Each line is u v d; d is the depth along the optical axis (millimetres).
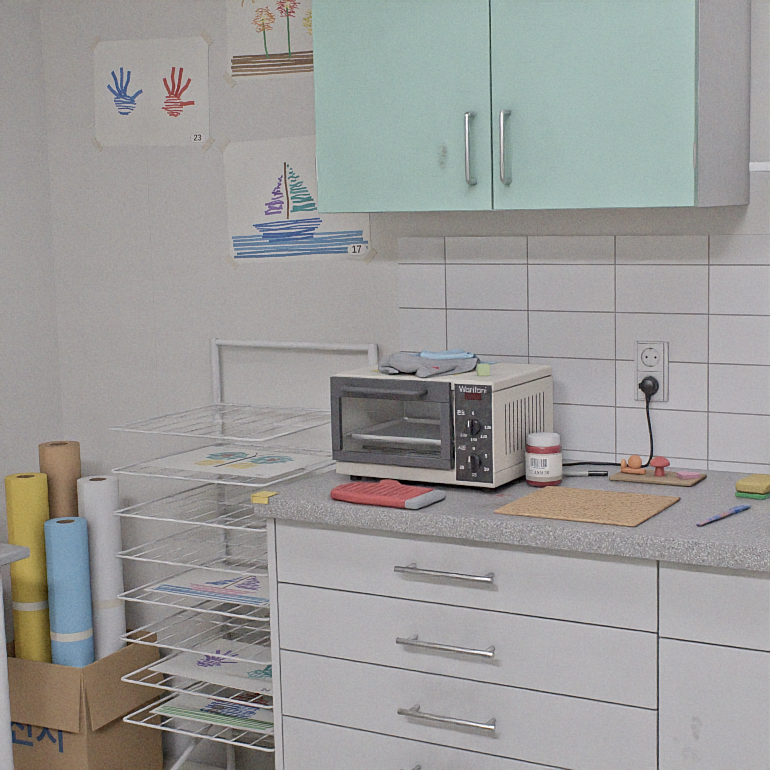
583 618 2526
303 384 3440
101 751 3425
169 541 3711
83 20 3634
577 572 2521
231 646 3432
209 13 3438
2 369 3645
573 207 2672
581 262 3034
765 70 2801
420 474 2830
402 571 2650
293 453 3480
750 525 2459
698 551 2362
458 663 2666
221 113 3458
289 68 3344
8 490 3436
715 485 2796
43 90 3725
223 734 3703
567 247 3045
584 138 2644
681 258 2924
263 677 3205
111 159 3646
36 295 3737
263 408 3507
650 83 2569
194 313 3576
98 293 3724
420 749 2733
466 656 2656
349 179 2906
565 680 2560
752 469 2906
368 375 2866
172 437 3662
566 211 3046
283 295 3436
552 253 3064
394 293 3282
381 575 2727
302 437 3461
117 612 3526
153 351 3657
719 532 2415
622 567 2477
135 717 3544
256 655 3360
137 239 3637
